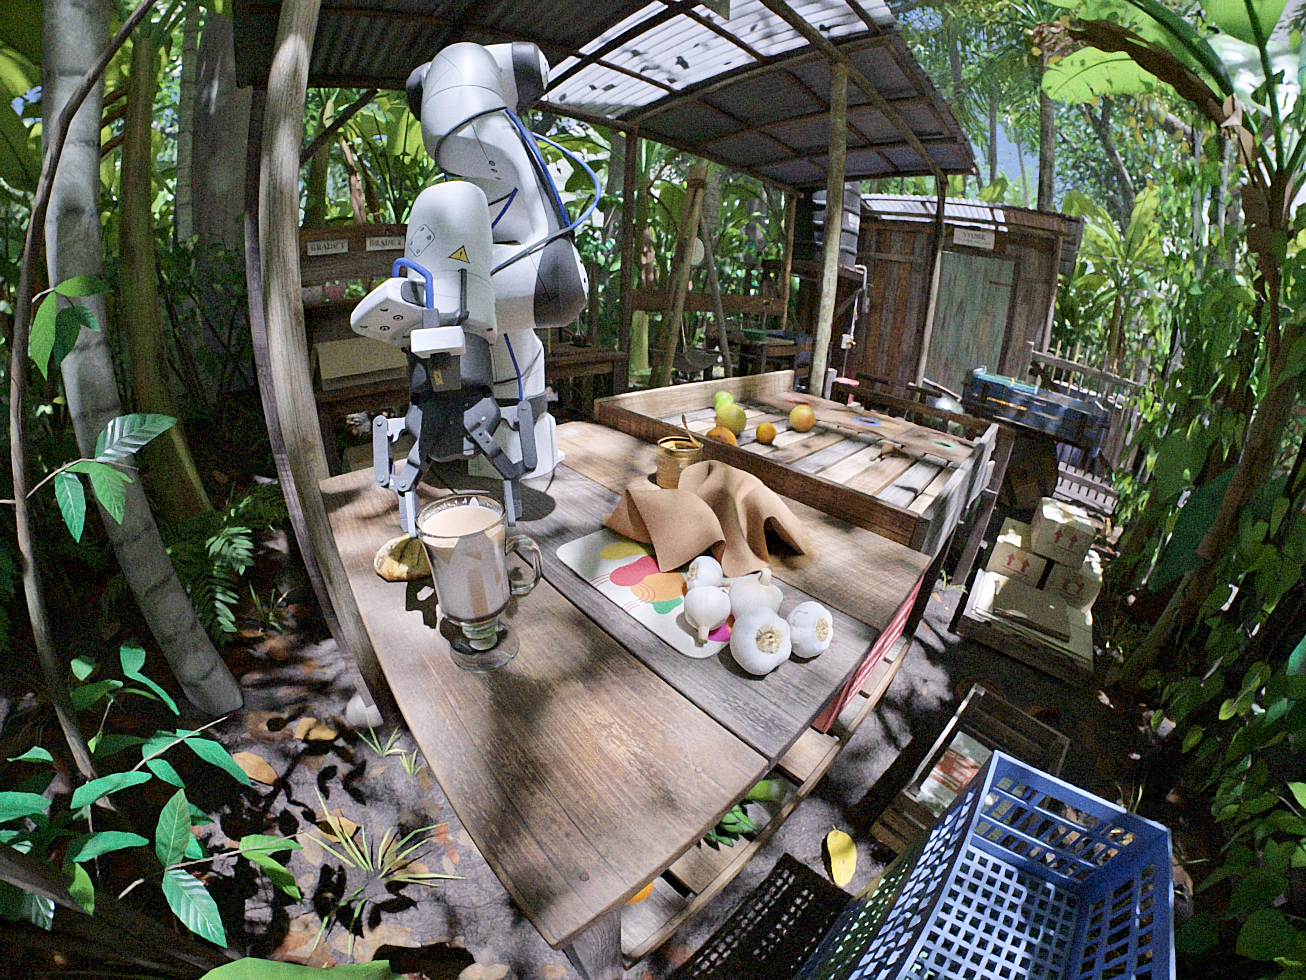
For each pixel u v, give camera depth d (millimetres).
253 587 1372
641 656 412
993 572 1743
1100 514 2521
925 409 1796
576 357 2218
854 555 588
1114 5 672
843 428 1269
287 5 386
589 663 398
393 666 367
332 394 1464
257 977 166
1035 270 3439
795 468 743
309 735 928
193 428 2091
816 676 389
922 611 1151
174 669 731
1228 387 965
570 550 567
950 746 998
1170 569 879
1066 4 864
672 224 4846
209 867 445
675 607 474
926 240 4217
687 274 2613
